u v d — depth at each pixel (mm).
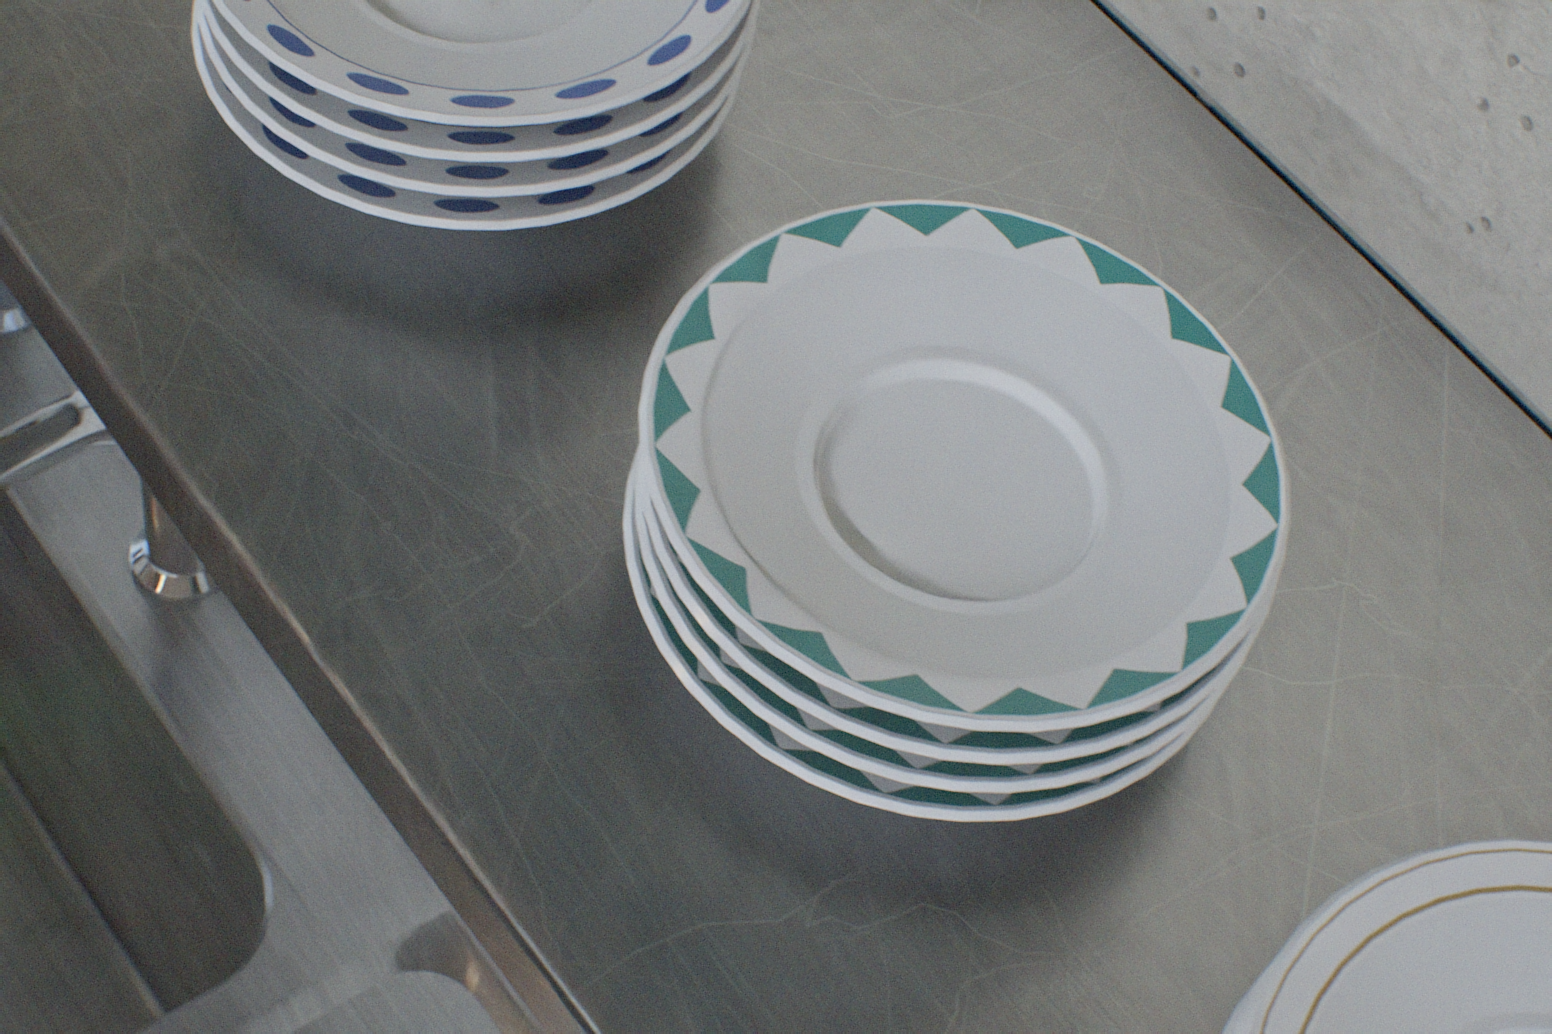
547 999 427
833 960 430
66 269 494
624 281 512
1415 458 514
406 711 447
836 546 436
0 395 1219
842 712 416
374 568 463
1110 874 447
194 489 470
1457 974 410
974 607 432
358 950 1076
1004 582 441
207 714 1133
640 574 448
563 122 486
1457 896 414
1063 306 468
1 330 1235
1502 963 412
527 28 504
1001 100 559
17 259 499
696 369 444
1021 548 445
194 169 514
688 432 435
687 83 495
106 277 494
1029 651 423
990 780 423
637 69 484
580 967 422
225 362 486
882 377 461
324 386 486
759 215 528
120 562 1173
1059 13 578
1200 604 429
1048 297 469
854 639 417
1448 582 497
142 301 492
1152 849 451
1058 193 544
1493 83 500
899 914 437
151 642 1150
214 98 502
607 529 476
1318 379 523
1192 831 455
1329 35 531
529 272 510
